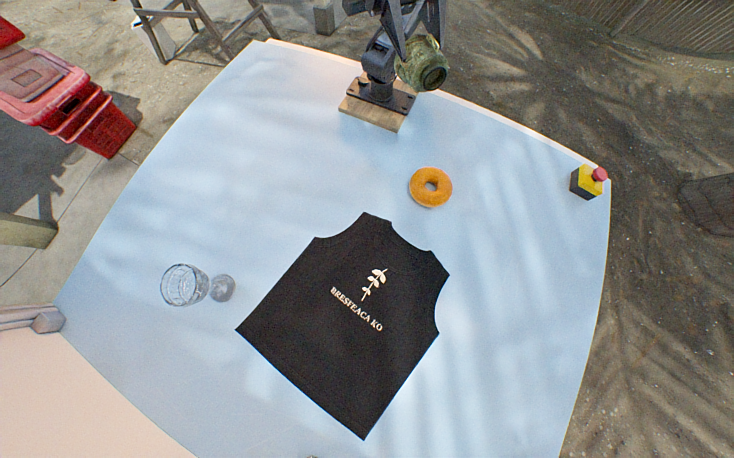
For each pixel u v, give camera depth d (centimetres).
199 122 62.2
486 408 40.2
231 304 46.9
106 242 50.9
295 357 43.4
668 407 91.9
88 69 178.6
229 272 49.0
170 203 54.2
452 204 53.9
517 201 54.2
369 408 40.4
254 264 49.6
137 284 47.8
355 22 183.6
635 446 86.9
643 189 134.0
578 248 50.3
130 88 165.3
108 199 131.9
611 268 116.7
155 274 48.6
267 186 55.4
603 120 153.5
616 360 100.0
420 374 42.7
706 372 96.9
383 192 54.8
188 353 43.5
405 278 48.3
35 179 138.2
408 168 56.9
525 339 44.3
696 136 151.3
